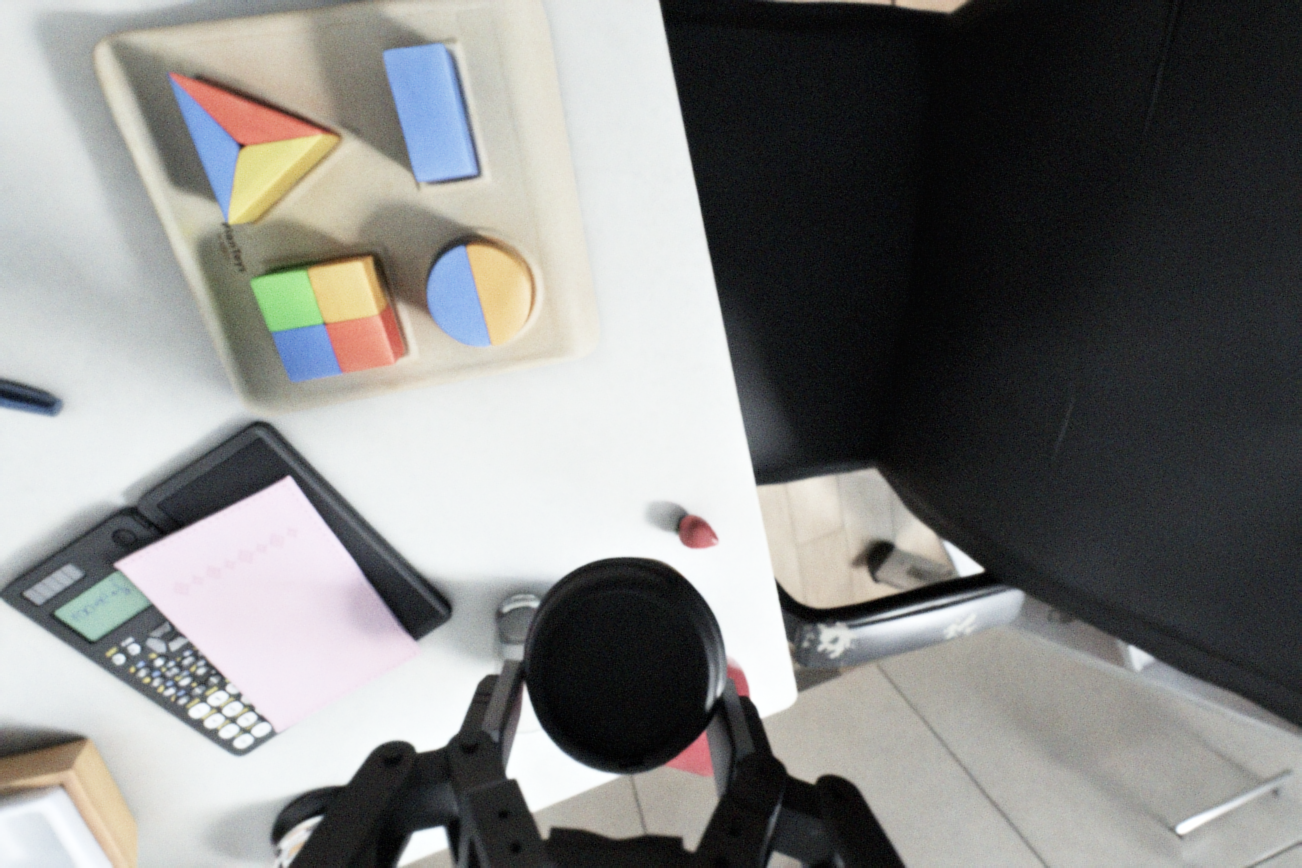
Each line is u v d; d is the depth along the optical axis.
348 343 0.286
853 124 0.583
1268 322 0.386
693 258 0.347
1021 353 0.521
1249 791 0.936
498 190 0.294
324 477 0.342
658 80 0.310
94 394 0.301
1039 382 0.512
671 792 1.217
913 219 0.640
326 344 0.284
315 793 0.416
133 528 0.319
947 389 0.593
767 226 0.604
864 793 1.121
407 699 0.410
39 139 0.261
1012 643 1.324
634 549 0.410
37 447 0.303
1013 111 0.498
